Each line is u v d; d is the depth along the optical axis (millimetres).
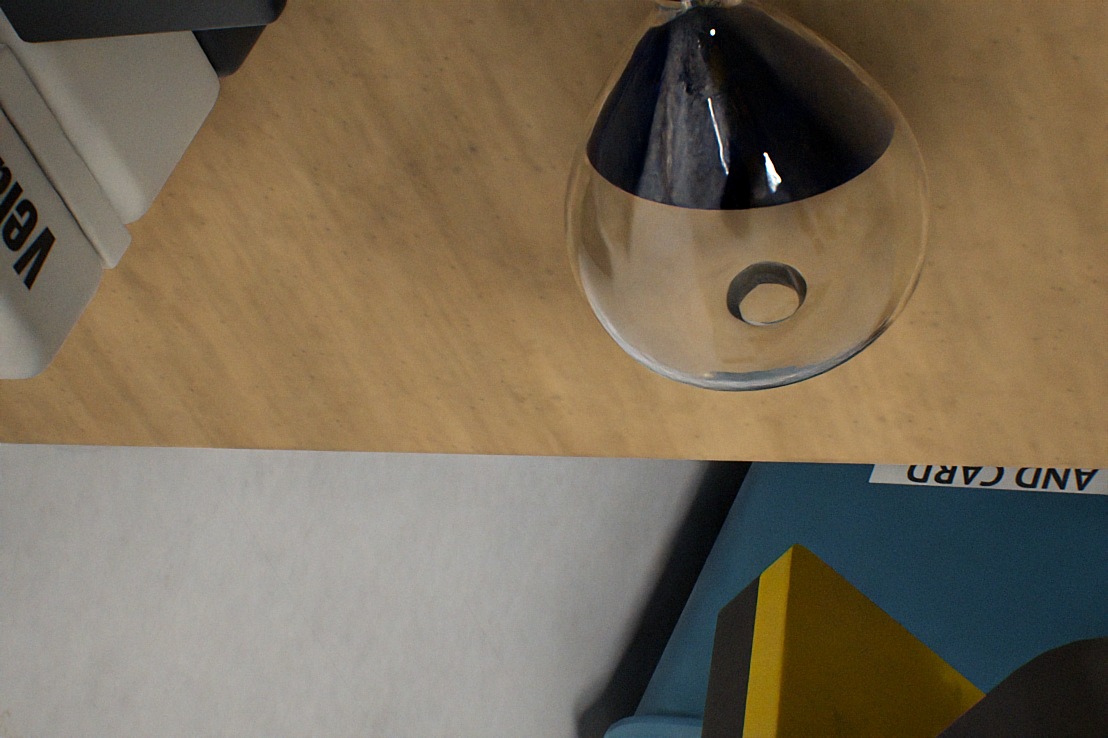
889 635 170
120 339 512
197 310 495
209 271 484
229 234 473
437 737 1067
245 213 467
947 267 412
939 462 450
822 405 449
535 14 402
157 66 388
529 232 442
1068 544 1109
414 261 460
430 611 1062
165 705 912
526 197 436
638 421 471
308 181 453
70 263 371
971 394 433
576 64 407
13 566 843
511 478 1119
